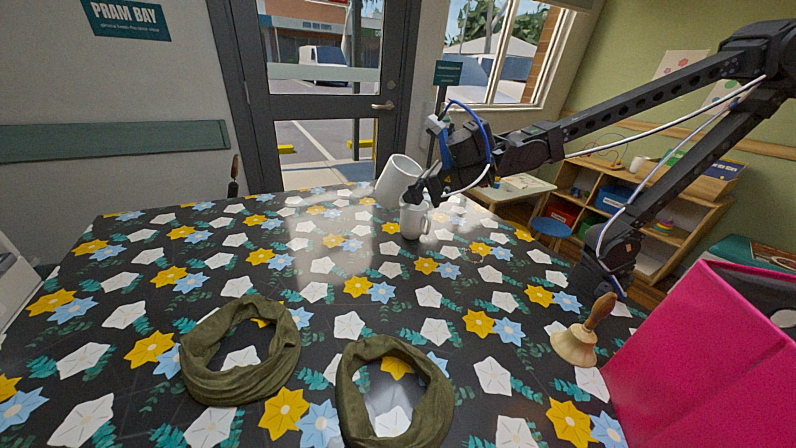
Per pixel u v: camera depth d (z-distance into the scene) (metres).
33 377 0.433
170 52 1.102
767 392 0.256
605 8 2.026
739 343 0.287
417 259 0.755
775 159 1.498
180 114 1.217
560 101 2.367
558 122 0.475
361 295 0.627
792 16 1.374
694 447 0.305
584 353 0.503
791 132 1.438
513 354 0.520
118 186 1.246
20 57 0.939
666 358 0.367
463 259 0.768
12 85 0.961
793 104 1.418
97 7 0.958
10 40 0.912
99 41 1.002
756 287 0.351
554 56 2.121
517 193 1.788
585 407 0.445
